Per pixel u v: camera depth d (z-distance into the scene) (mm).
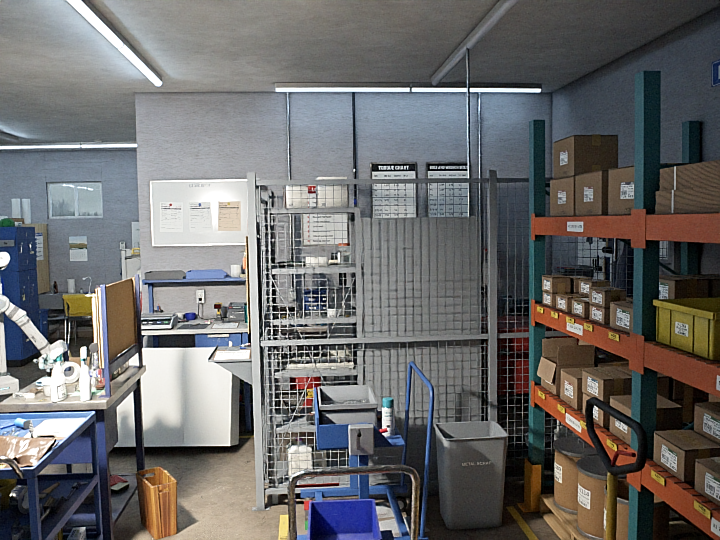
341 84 5886
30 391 3555
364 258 4198
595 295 3219
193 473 4798
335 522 3171
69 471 4232
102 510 3495
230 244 6276
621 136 5079
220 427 5125
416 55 4961
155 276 5947
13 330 8495
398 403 4280
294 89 5861
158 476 4045
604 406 2088
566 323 3504
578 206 3496
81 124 7945
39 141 9396
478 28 4176
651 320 2712
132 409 5160
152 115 6157
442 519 3991
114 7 3716
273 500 4250
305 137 6295
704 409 2639
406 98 6355
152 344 6297
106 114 7284
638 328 2736
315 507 3161
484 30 4093
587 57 5067
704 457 2475
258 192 4509
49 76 5372
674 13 3968
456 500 3827
